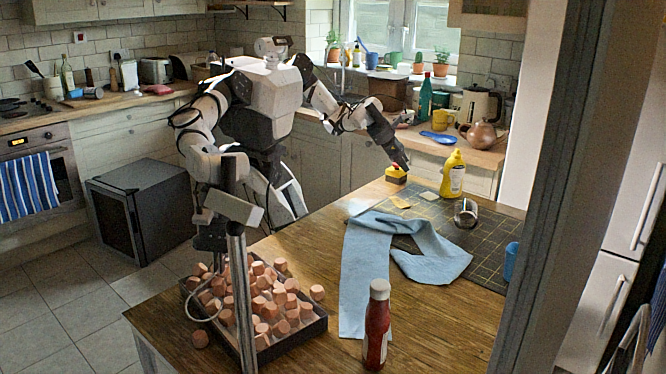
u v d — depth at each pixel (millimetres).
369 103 1472
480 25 1942
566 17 222
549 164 253
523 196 1699
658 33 969
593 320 1640
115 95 2760
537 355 394
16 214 2262
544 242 268
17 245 2399
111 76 2905
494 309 1045
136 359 1871
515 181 1704
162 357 890
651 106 1304
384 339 830
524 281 290
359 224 1425
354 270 1194
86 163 2628
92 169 2669
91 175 2666
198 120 1136
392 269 1204
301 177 2682
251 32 3434
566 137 241
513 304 296
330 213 1507
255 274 1063
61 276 2411
